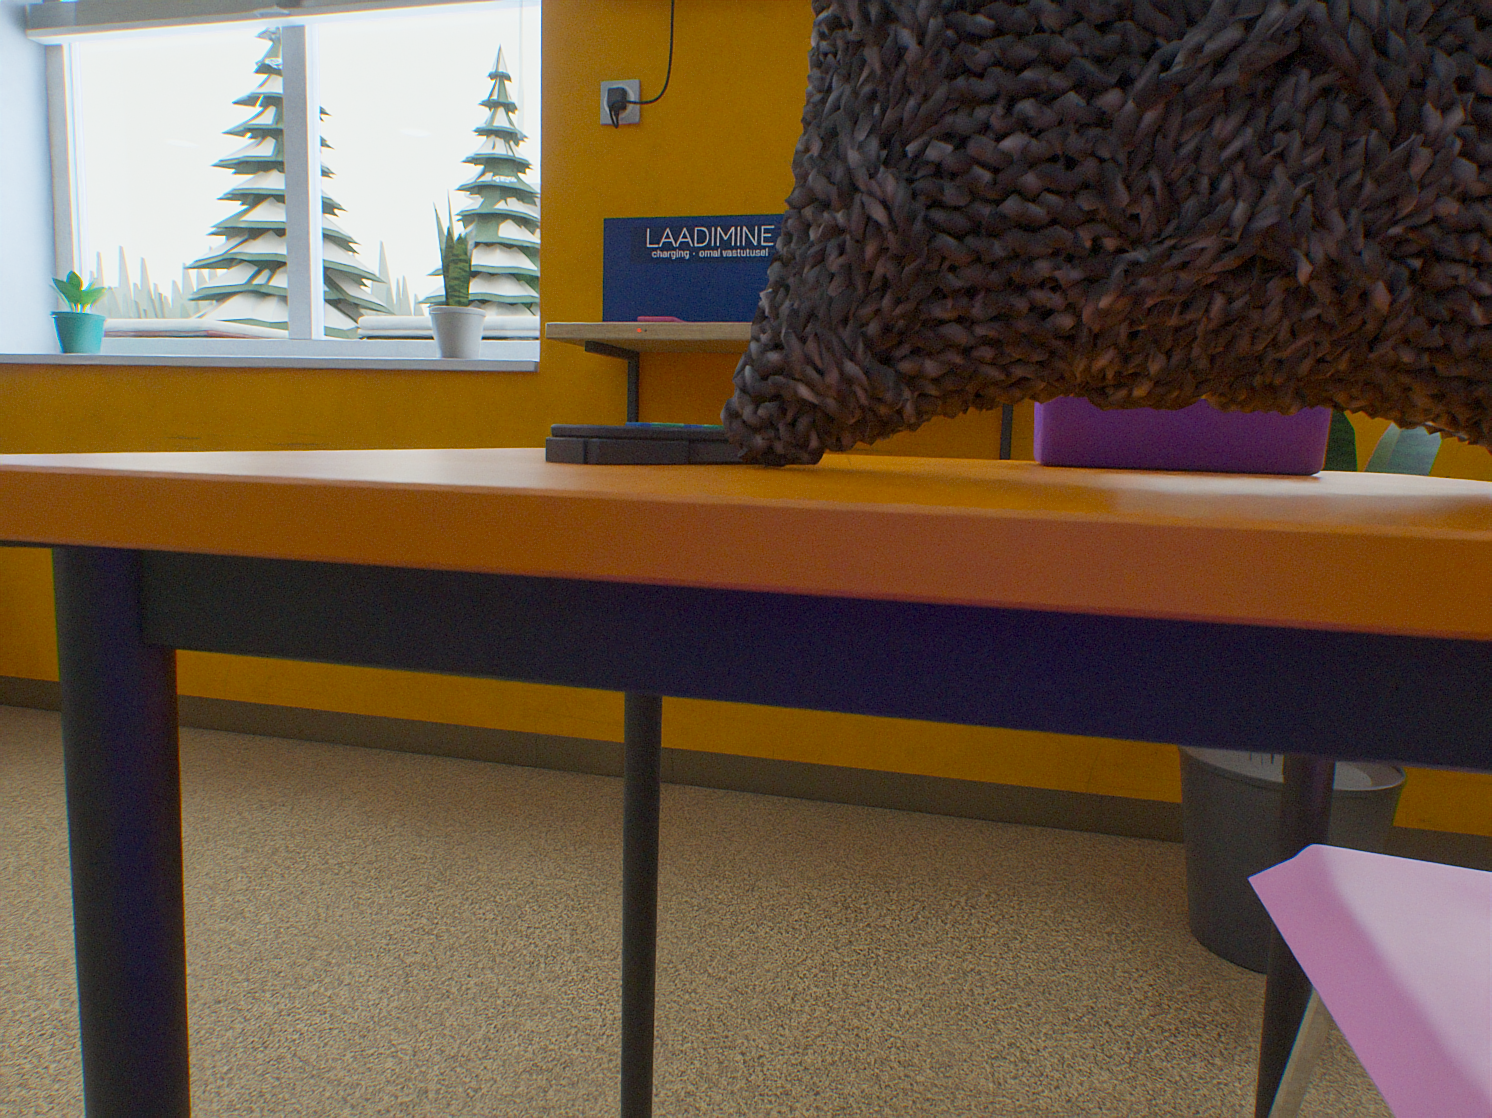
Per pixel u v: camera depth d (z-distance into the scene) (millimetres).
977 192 419
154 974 395
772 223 1986
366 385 2260
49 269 2657
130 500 315
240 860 1736
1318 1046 740
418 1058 1208
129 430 2429
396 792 2078
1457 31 382
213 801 2000
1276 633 283
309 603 359
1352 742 281
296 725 2398
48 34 2529
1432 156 389
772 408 476
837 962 1458
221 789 2066
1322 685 281
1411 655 275
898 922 1584
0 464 328
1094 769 1963
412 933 1505
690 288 2040
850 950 1493
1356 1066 1248
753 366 505
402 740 2331
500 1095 1146
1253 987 1424
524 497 282
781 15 1955
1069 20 396
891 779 2059
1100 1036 1295
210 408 2367
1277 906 709
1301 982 844
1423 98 381
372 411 2264
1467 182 396
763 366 475
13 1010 1281
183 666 2464
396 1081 1165
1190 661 289
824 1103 1149
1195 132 394
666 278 2050
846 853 1841
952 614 304
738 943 1504
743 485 329
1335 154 390
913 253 426
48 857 1725
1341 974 619
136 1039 393
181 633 374
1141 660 292
